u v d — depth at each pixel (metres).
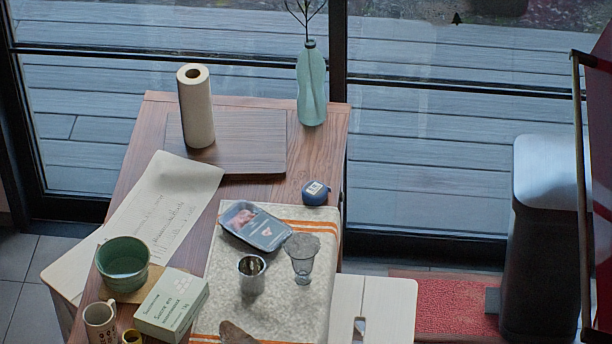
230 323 2.937
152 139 3.413
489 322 3.889
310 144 3.386
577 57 1.757
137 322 2.913
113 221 3.199
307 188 3.218
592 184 1.647
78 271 3.492
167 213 3.216
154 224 3.189
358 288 3.432
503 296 3.822
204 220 3.197
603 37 1.771
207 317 2.969
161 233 3.167
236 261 3.092
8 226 4.229
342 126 3.434
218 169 3.284
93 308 2.883
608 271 1.502
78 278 3.474
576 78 1.723
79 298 3.422
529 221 3.406
